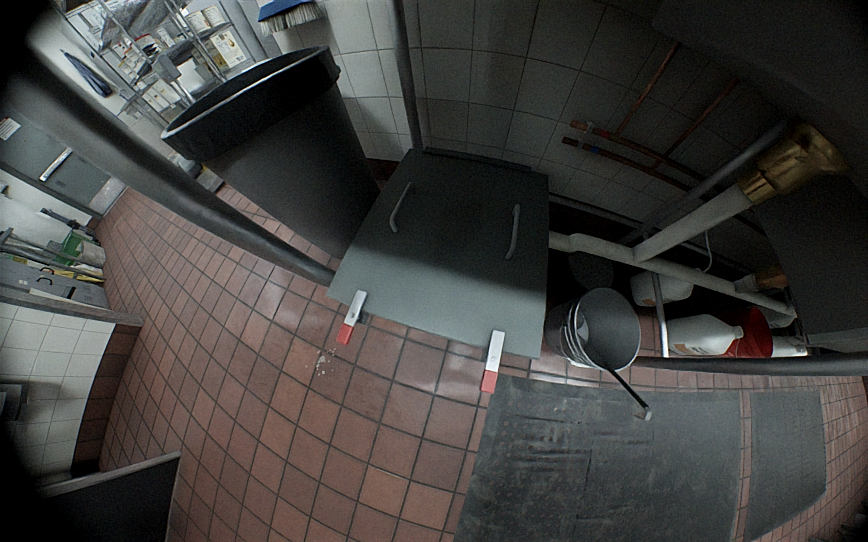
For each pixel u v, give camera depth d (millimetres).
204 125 163
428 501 392
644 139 419
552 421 507
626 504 341
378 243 381
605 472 404
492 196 442
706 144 333
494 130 576
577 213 805
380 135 698
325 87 286
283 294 679
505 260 369
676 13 106
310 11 280
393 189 449
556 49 320
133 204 1034
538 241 390
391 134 684
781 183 103
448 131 623
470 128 592
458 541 325
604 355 492
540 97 438
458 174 475
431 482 422
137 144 52
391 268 357
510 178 473
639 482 367
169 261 716
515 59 369
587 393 538
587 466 421
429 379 573
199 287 660
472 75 433
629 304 460
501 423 504
